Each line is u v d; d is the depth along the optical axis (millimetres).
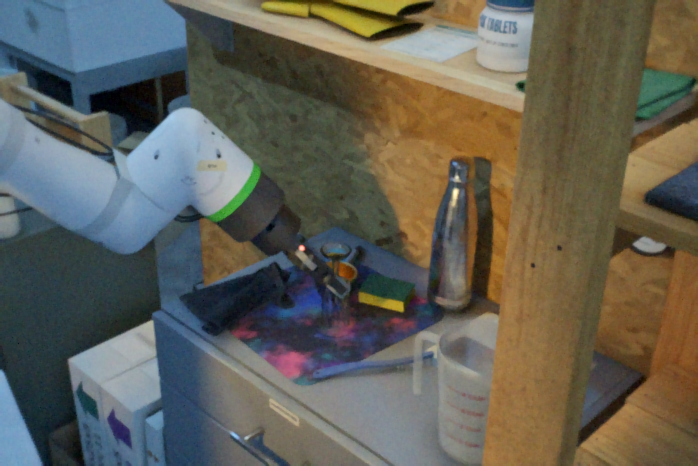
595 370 1322
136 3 3568
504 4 1104
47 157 1107
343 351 1351
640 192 814
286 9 1347
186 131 1188
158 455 1600
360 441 1179
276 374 1301
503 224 1414
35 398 1927
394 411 1233
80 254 1881
